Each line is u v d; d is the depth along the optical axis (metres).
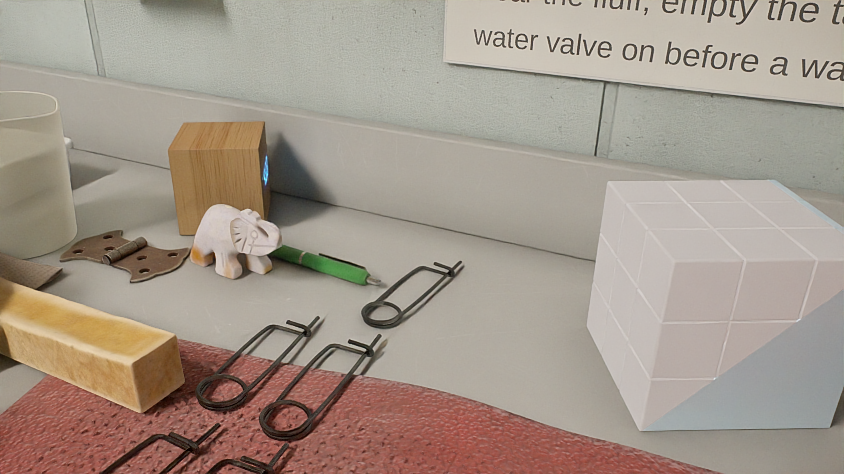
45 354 0.350
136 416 0.331
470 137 0.499
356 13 0.507
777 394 0.325
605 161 0.459
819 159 0.415
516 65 0.466
